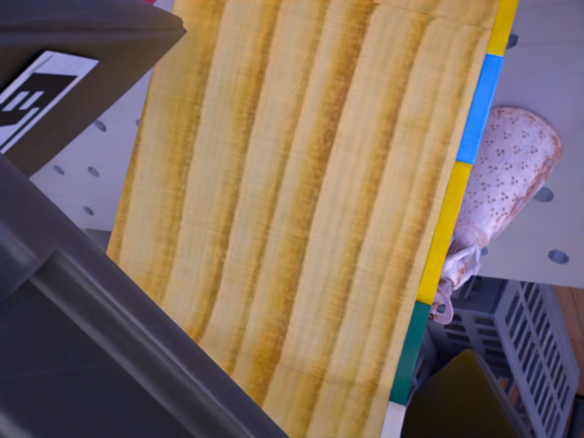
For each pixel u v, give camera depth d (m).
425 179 0.103
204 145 0.108
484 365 0.117
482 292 1.384
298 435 0.095
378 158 0.104
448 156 0.103
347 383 0.102
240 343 0.105
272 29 0.108
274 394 0.099
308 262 0.106
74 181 0.719
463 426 0.108
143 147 0.110
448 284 0.366
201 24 0.110
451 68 0.105
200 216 0.109
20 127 0.064
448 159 0.103
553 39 0.370
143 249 0.110
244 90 0.108
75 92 0.072
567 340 1.656
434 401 0.118
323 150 0.106
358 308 0.105
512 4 0.107
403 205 0.104
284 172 0.107
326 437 0.095
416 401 0.121
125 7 0.078
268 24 0.109
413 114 0.104
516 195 0.389
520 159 0.393
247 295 0.108
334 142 0.105
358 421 0.097
